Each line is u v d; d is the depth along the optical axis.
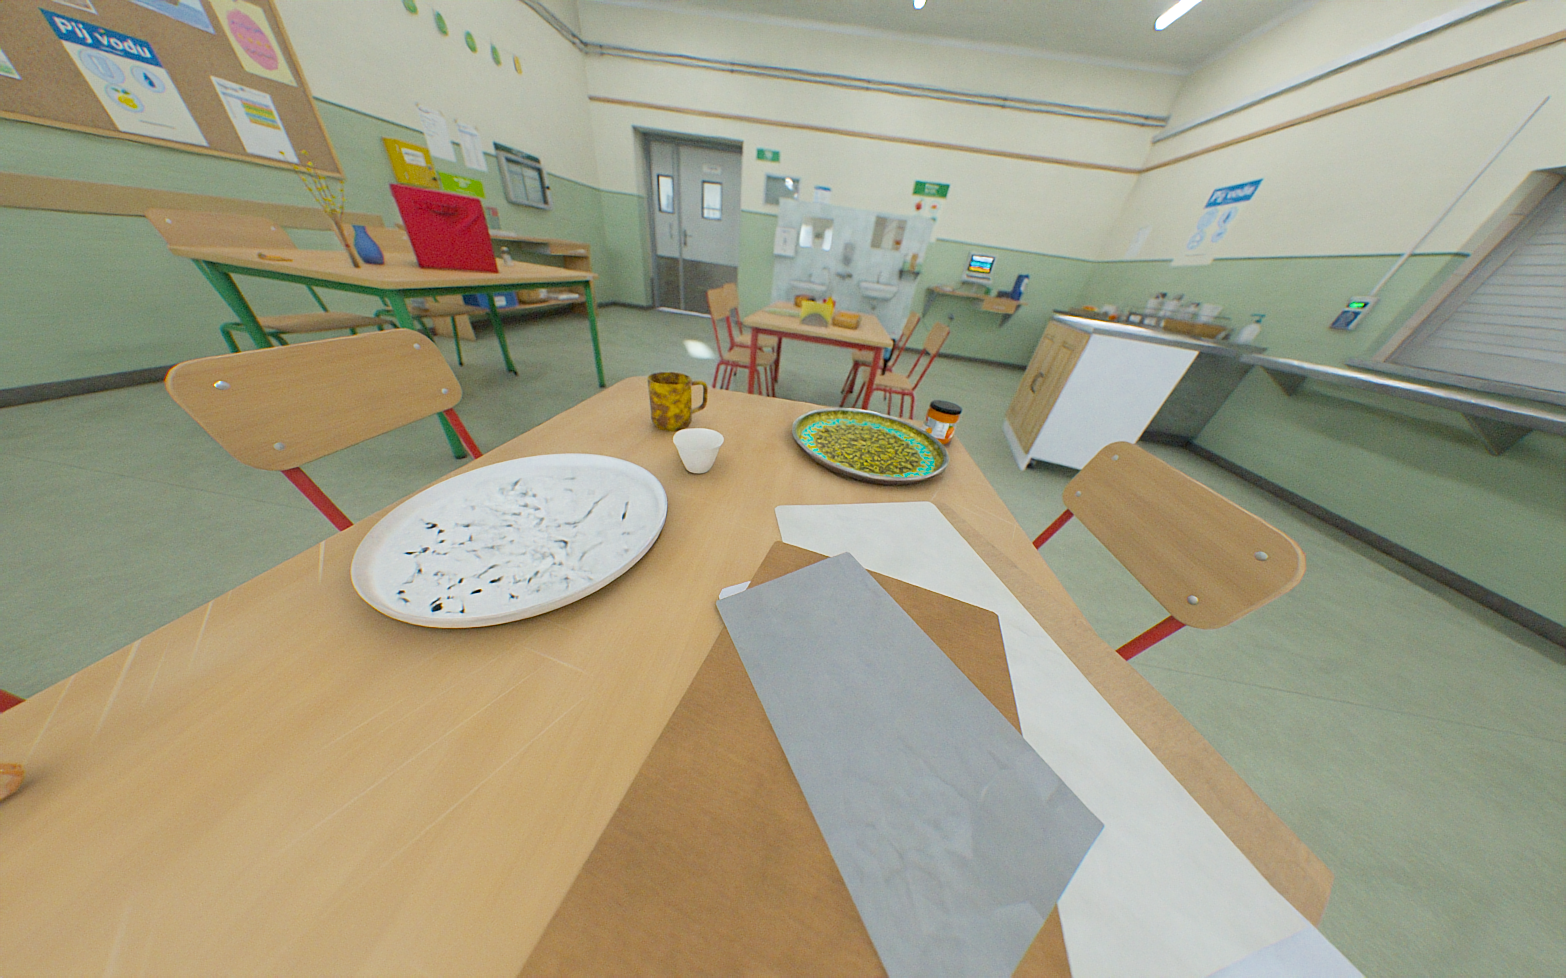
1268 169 2.721
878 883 0.197
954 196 4.254
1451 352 1.880
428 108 2.680
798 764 0.239
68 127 1.473
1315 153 2.456
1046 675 0.321
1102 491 0.650
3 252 1.405
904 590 0.384
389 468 1.435
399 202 1.366
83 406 1.528
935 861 0.208
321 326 1.529
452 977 0.159
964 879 0.203
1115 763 0.266
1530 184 1.679
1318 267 2.339
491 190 3.253
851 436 0.728
